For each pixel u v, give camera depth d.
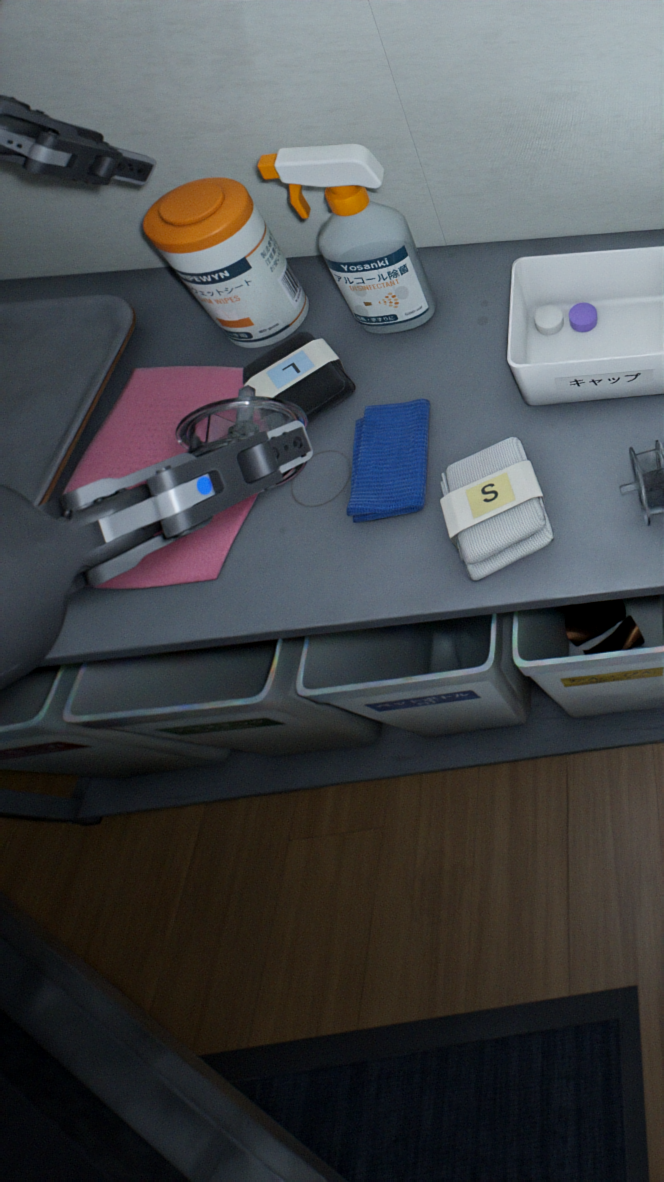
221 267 0.612
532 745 1.128
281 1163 0.797
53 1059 0.840
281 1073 0.930
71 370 0.668
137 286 0.754
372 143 0.688
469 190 0.747
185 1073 0.844
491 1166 0.876
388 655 1.025
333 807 1.126
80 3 0.556
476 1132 0.895
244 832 1.104
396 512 0.575
